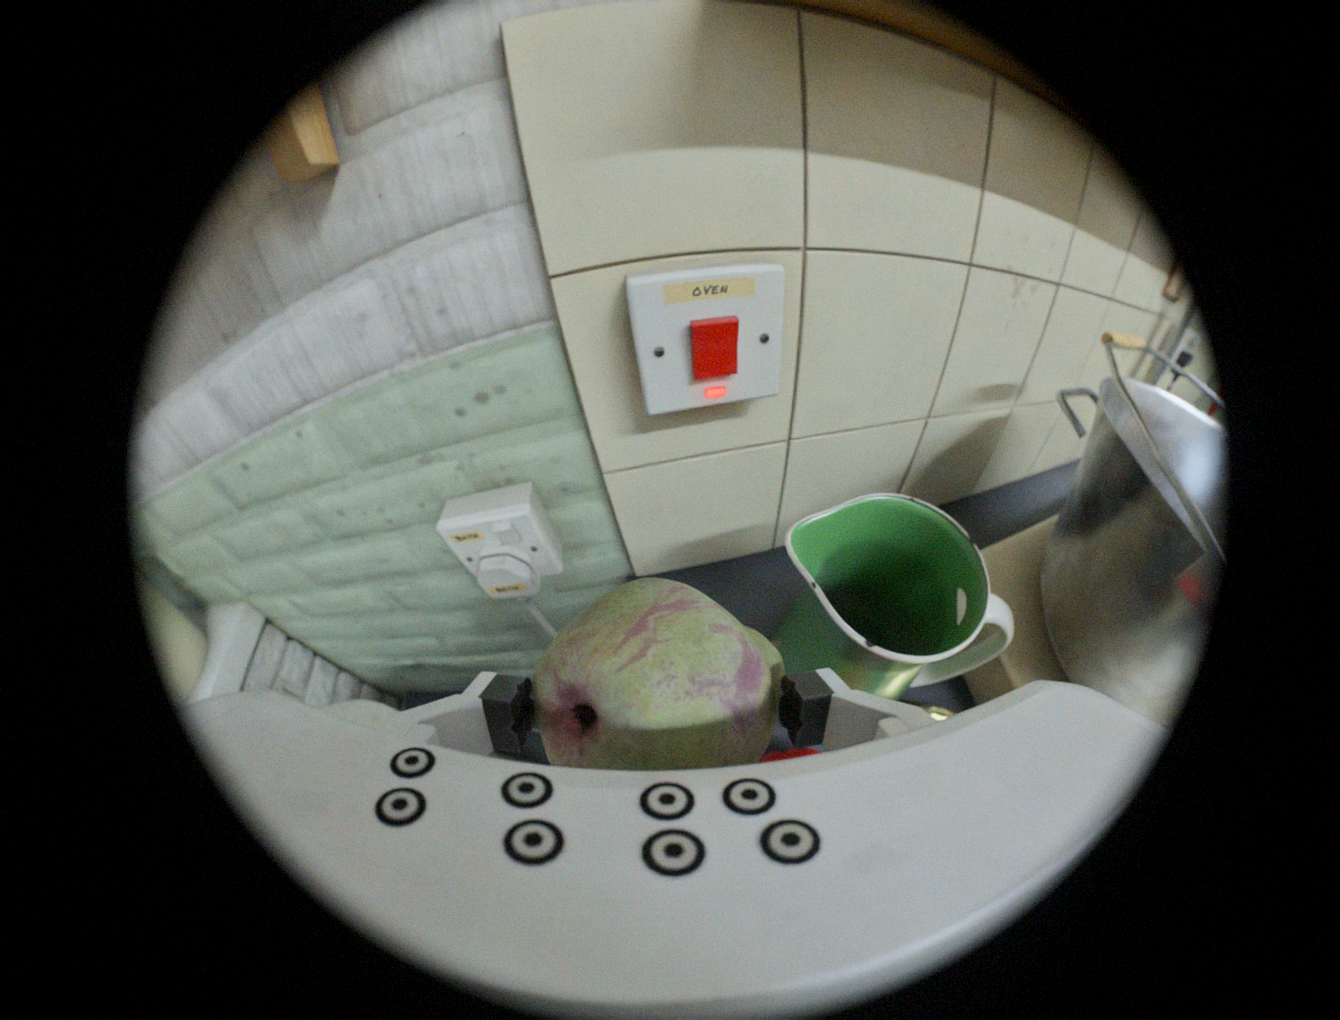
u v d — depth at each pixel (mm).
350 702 273
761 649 112
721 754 74
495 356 215
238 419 173
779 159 148
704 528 354
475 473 277
